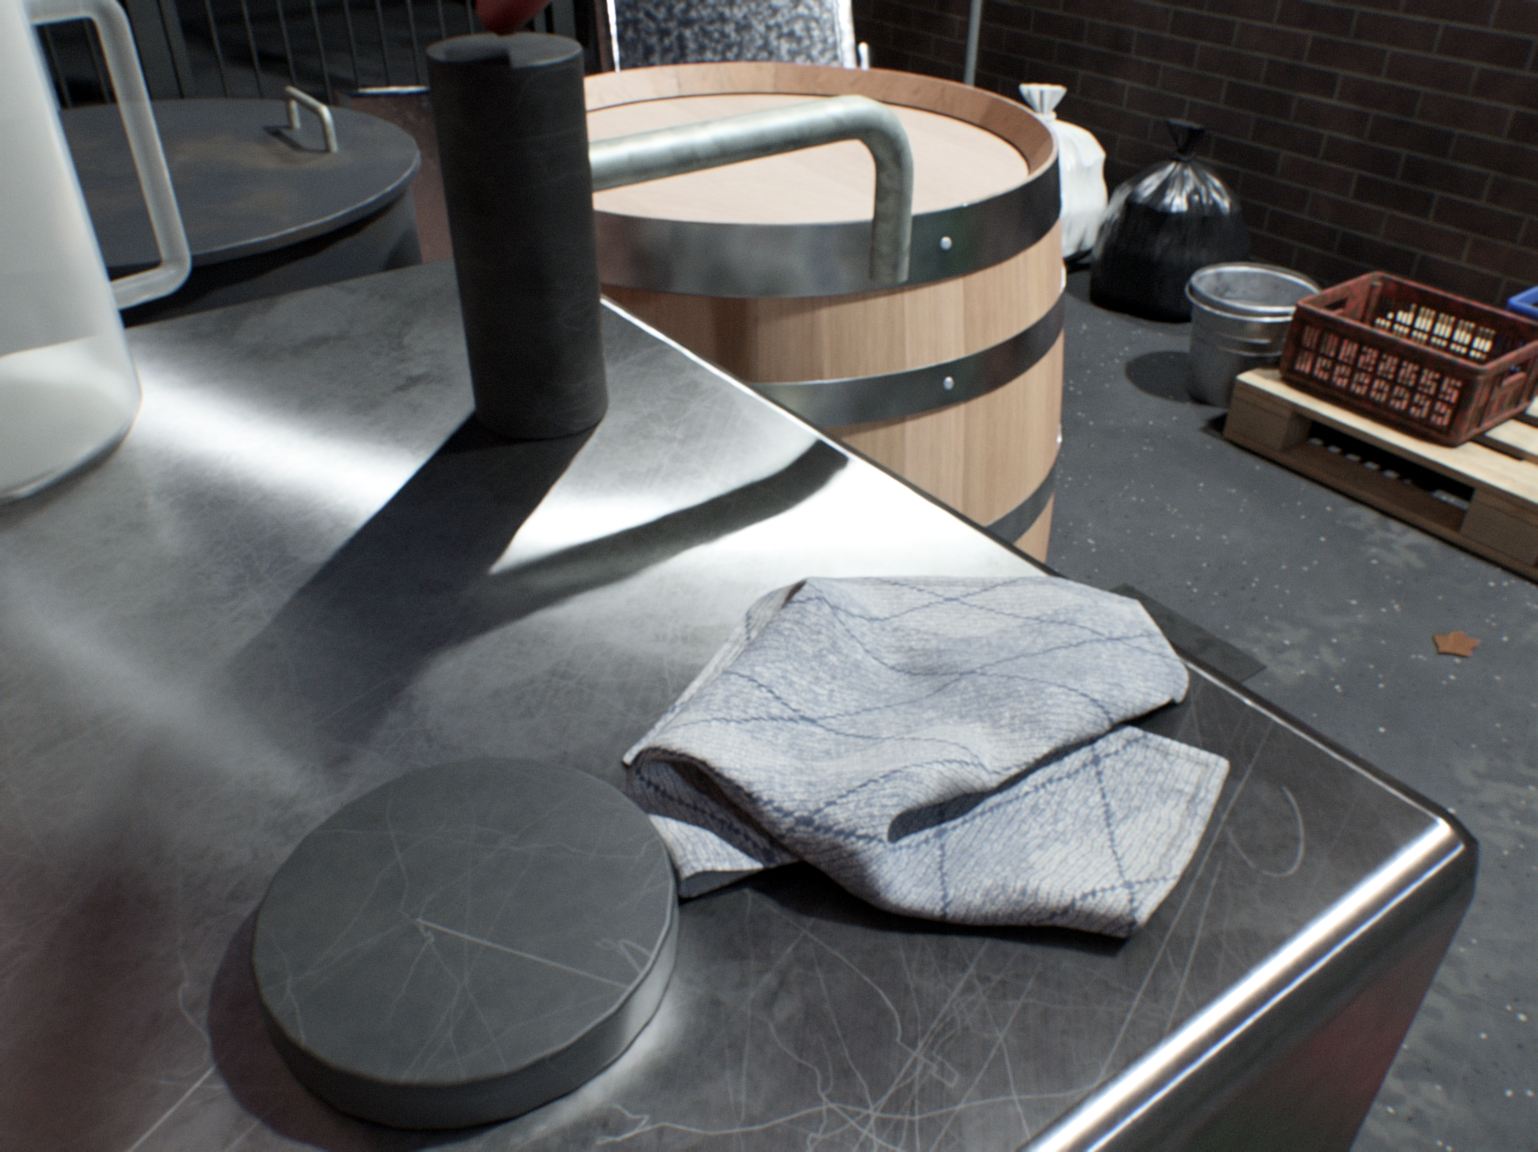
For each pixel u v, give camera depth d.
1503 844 1.717
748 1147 0.314
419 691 0.462
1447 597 2.207
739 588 0.518
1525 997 1.509
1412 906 0.387
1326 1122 0.436
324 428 0.635
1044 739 0.418
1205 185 3.085
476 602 0.509
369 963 0.336
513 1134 0.316
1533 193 2.802
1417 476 2.566
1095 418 2.777
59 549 0.540
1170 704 0.457
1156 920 0.374
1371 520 2.422
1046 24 3.735
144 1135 0.316
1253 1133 0.375
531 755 0.433
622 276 1.023
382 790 0.390
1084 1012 0.347
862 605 0.498
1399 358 2.384
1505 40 2.745
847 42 2.511
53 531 0.553
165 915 0.374
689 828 0.391
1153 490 2.514
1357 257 3.187
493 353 0.601
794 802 0.382
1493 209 2.882
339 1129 0.317
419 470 0.599
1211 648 2.077
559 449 0.617
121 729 0.444
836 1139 0.315
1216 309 2.702
